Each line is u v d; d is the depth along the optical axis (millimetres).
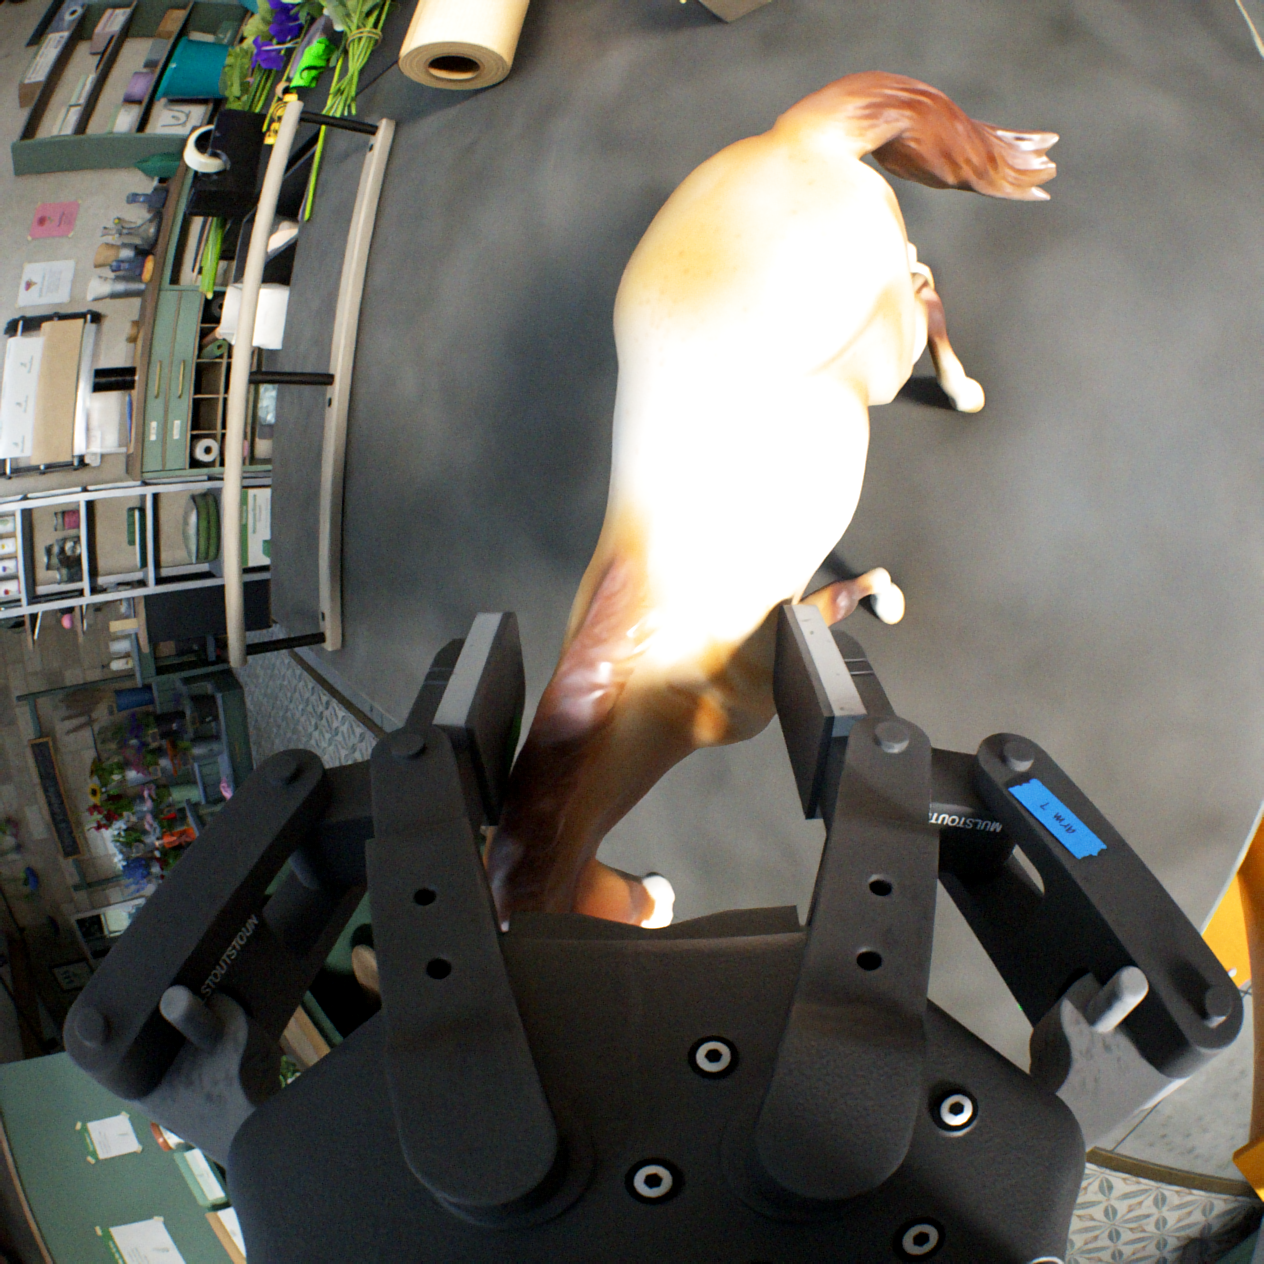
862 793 77
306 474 529
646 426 108
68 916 3768
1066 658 167
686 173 228
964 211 160
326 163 482
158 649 4271
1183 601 139
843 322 86
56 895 3670
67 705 3457
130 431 1906
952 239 166
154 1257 608
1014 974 71
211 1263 698
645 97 232
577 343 284
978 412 175
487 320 326
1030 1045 57
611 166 253
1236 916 643
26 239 1414
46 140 1050
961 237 164
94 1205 649
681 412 103
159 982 50
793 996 51
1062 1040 50
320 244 487
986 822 79
